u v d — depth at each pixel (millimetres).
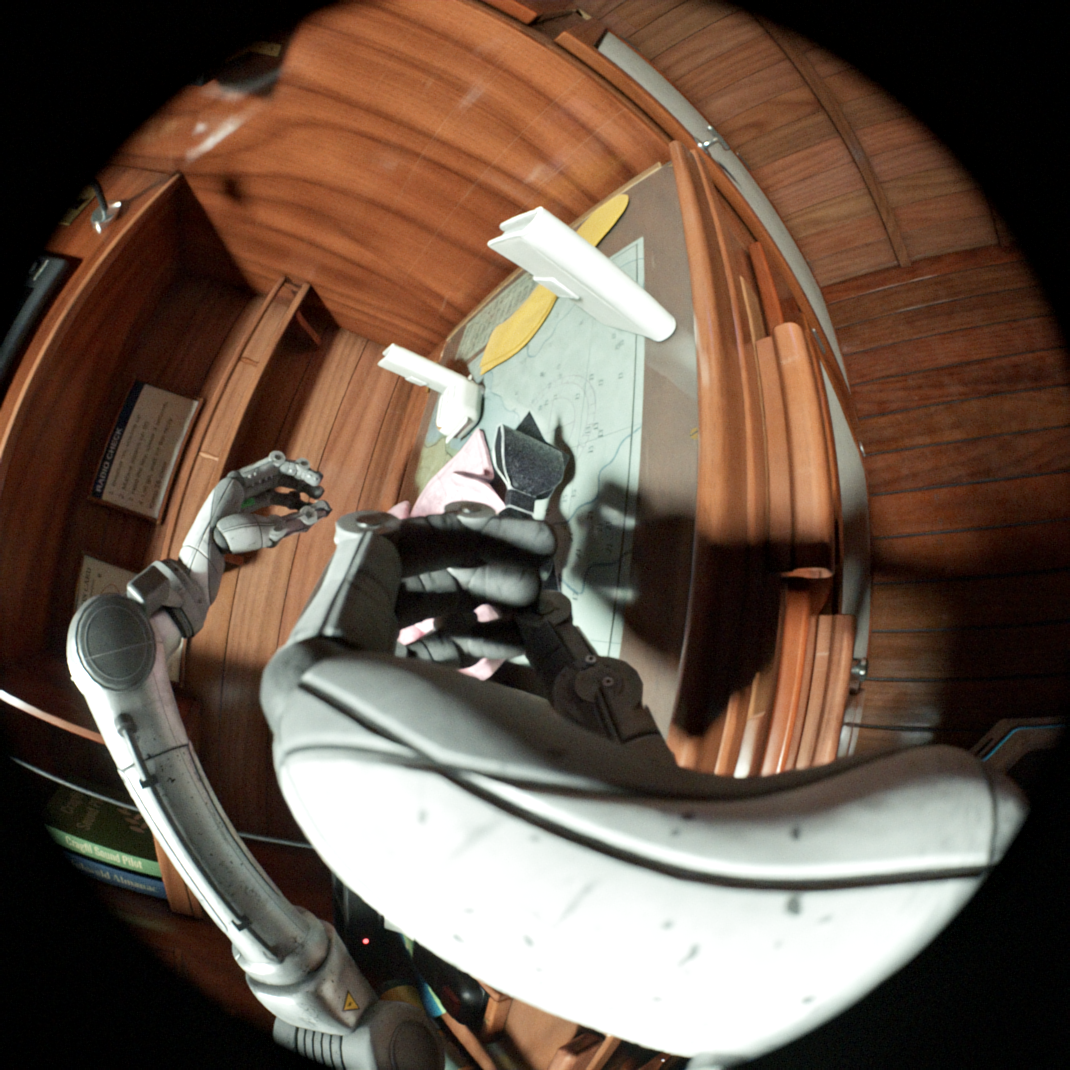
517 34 149
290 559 582
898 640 598
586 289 198
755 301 211
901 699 551
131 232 213
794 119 453
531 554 108
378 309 591
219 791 438
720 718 130
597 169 307
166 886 201
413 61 175
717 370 153
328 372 633
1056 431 292
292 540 586
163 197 229
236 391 527
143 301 351
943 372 568
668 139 268
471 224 409
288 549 581
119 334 325
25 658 201
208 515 246
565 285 218
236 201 318
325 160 289
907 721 521
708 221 190
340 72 171
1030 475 367
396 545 92
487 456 353
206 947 170
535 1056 102
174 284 424
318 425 622
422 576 112
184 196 273
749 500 157
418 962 190
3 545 160
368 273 503
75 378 252
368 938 275
